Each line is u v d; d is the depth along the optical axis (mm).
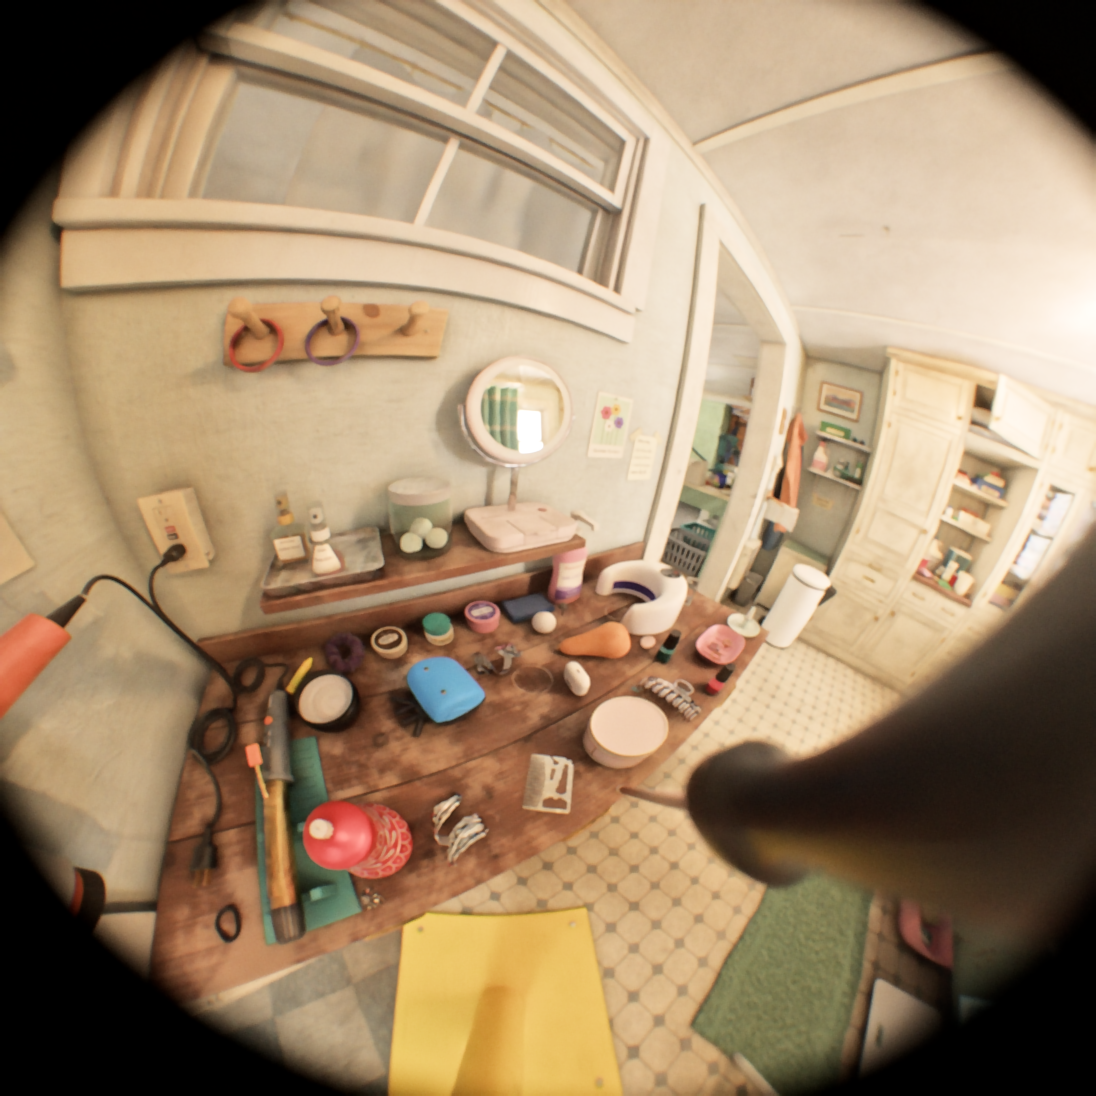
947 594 754
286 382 180
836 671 1276
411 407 320
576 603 609
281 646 256
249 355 121
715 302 1302
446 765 218
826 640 1484
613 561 765
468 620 464
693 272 501
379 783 159
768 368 1257
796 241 464
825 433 1554
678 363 627
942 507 788
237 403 141
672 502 834
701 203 368
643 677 426
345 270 145
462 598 496
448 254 211
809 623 1604
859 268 420
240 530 192
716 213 415
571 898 261
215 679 141
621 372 530
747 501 1576
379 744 210
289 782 96
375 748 202
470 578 511
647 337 526
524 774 233
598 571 740
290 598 187
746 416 2213
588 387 499
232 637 186
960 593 700
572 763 259
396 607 406
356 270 154
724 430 4427
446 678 293
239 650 195
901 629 1015
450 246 198
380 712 256
